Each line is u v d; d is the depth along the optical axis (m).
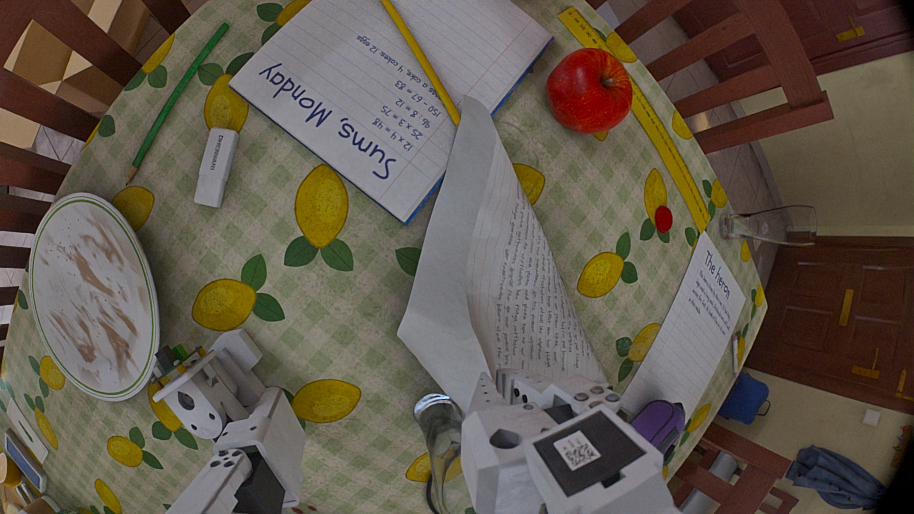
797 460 0.550
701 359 0.341
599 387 0.129
